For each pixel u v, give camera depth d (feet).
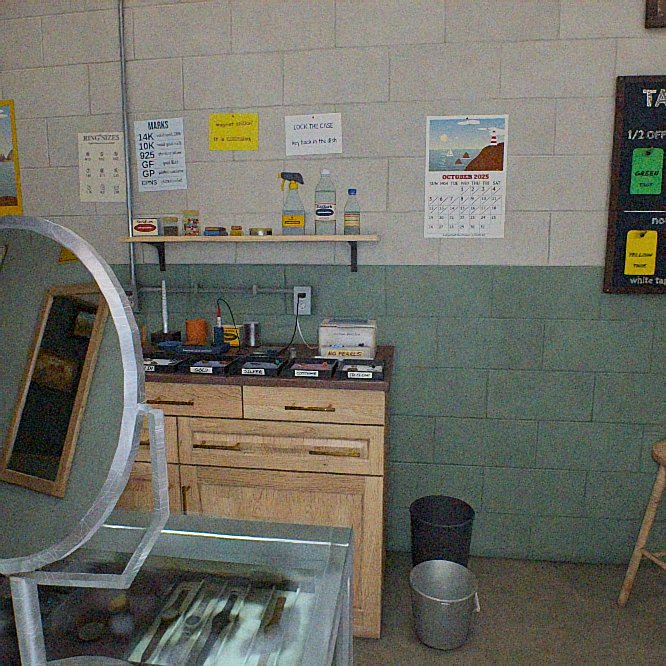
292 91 6.575
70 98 6.968
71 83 6.935
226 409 5.303
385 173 6.579
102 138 6.990
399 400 7.002
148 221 6.741
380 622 5.520
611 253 6.310
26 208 7.295
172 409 5.383
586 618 5.930
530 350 6.674
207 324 7.155
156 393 5.379
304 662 1.368
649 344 6.467
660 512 6.766
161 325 7.290
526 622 5.887
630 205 6.195
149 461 5.560
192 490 5.496
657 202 6.148
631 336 6.482
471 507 6.581
